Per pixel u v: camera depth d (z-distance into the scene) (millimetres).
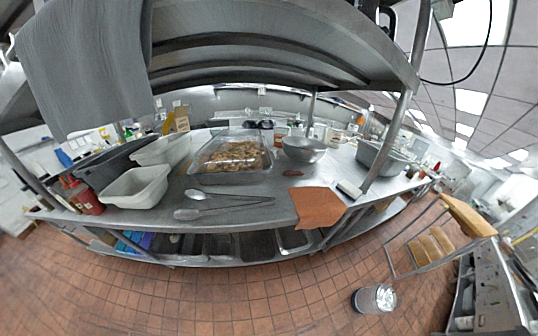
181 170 453
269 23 123
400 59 103
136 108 69
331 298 662
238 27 129
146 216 228
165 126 2689
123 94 52
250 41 185
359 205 398
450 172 3781
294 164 597
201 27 101
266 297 674
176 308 421
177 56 165
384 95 2216
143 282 448
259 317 534
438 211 1622
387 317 408
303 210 341
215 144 613
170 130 602
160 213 253
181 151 516
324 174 547
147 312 287
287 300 664
